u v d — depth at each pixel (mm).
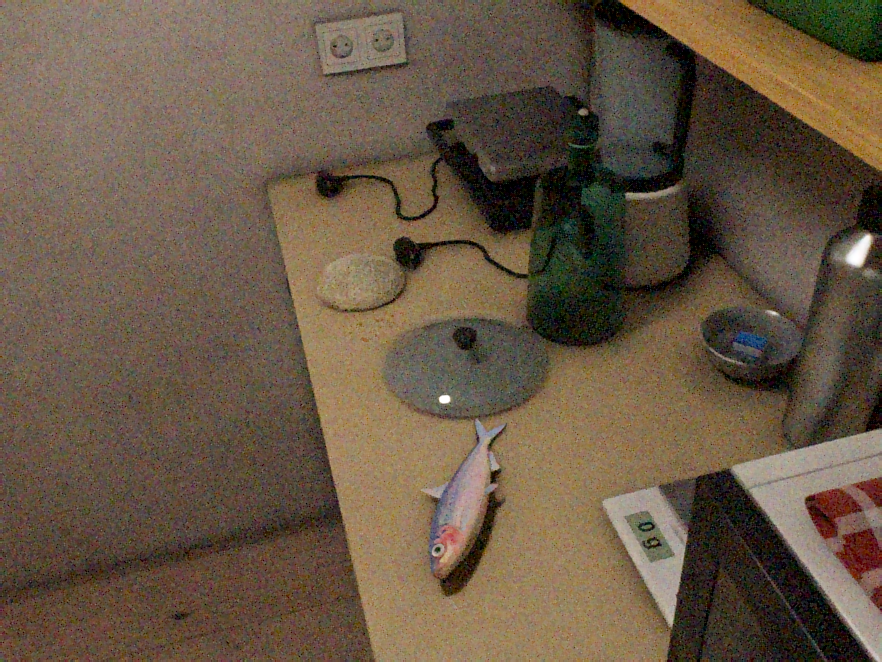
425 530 900
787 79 618
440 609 823
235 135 1504
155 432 1827
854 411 897
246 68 1444
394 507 928
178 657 1822
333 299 1221
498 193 1367
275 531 2078
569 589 832
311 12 1419
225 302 1690
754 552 543
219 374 1784
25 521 1874
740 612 576
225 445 1896
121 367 1714
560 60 1580
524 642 790
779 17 714
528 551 871
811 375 899
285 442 1935
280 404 1870
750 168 1157
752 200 1168
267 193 1581
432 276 1281
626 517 872
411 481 956
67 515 1895
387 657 786
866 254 805
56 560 1961
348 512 926
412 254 1274
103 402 1750
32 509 1860
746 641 577
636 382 1065
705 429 993
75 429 1770
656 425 1003
